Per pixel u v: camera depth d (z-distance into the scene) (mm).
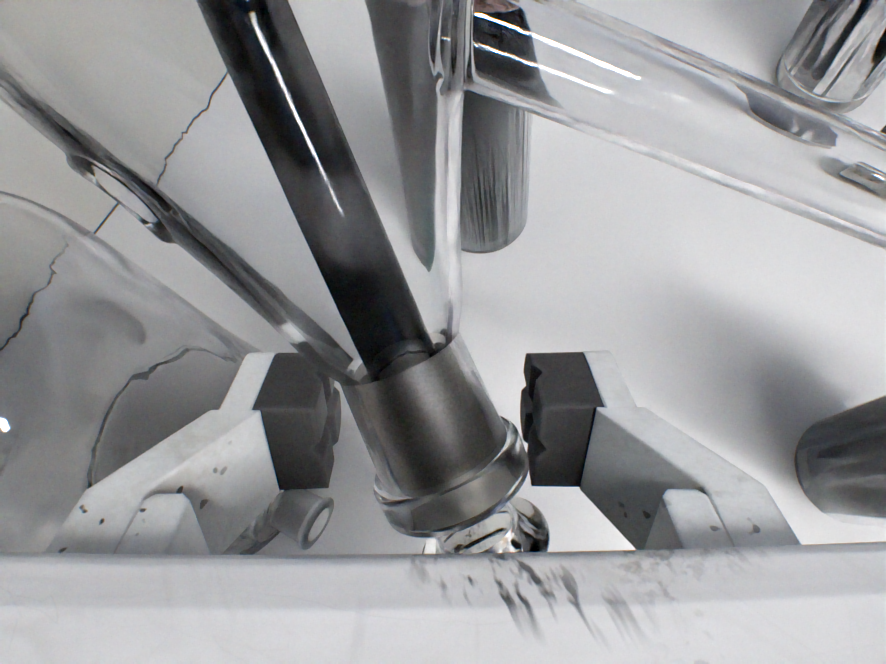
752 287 359
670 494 66
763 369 342
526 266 382
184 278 409
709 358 348
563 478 91
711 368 346
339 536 339
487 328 371
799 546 53
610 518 86
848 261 357
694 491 67
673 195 386
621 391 85
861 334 341
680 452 73
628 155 400
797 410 332
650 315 361
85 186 407
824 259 359
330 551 336
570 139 410
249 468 82
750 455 327
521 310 372
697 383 344
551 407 82
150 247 422
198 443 74
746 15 429
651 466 75
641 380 348
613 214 387
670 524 64
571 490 332
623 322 361
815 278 356
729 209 378
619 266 374
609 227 384
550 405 83
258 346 385
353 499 345
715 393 341
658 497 75
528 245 386
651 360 351
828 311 348
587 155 404
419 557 52
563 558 51
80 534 61
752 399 337
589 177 398
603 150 404
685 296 362
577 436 86
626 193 391
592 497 89
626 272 372
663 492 74
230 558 51
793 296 354
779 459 324
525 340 365
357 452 354
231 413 80
